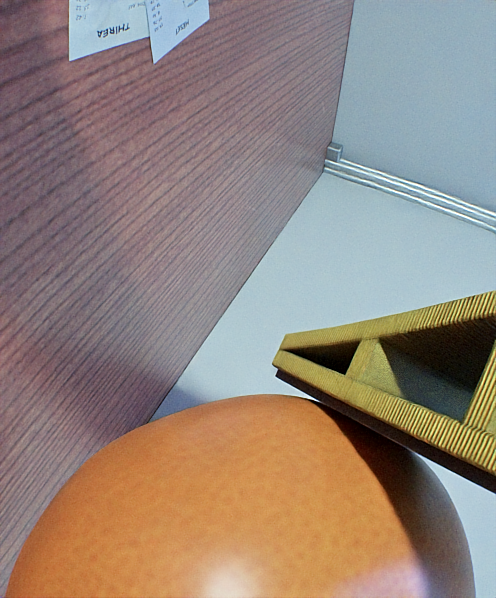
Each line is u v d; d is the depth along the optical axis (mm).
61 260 232
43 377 251
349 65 581
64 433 290
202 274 411
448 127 577
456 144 587
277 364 58
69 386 279
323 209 625
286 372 55
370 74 577
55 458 289
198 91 290
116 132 234
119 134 237
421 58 533
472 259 581
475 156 584
